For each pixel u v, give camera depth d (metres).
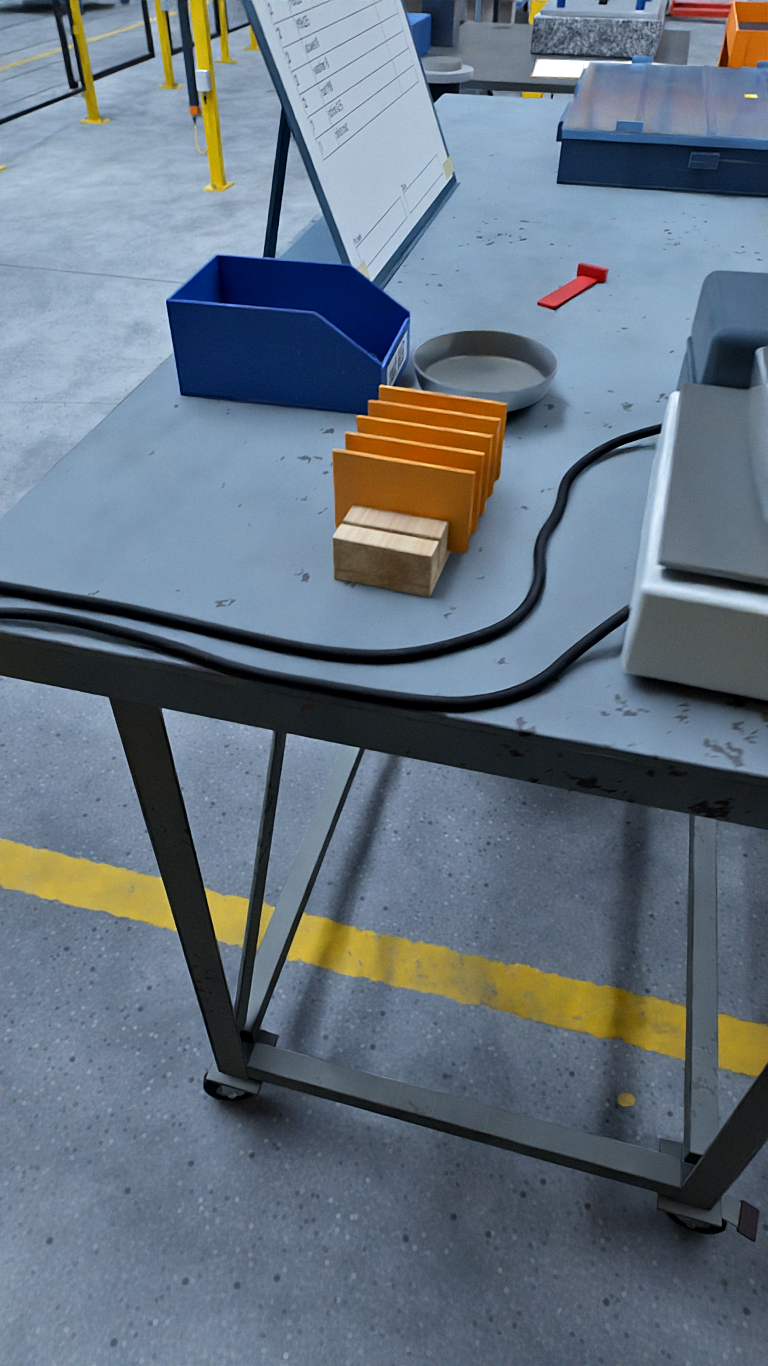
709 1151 0.874
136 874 1.418
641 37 2.226
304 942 1.329
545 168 1.198
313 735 0.488
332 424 0.672
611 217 1.041
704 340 0.594
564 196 1.103
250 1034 1.081
